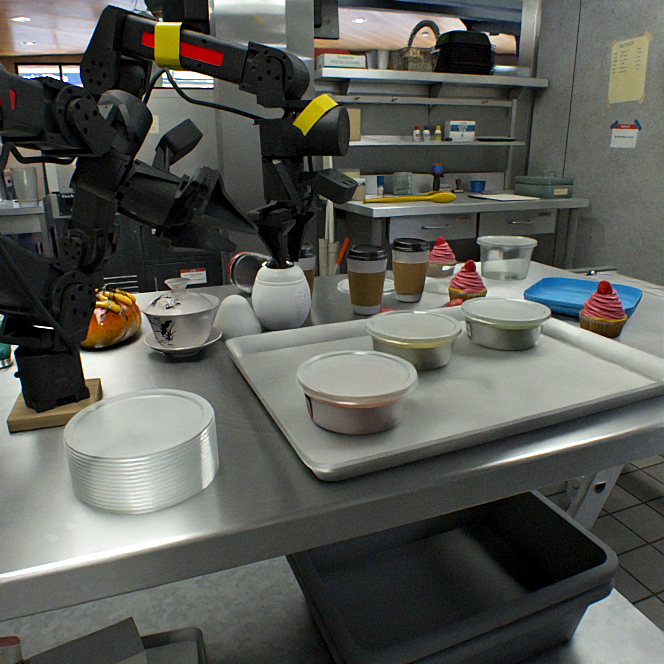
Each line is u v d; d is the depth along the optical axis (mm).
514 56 10606
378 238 2295
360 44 8770
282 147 693
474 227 2505
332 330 751
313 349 721
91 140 523
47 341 511
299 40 2523
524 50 3055
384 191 2867
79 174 560
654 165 2406
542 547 1084
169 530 385
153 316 664
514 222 2527
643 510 1733
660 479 1894
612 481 1421
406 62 2756
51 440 506
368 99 2665
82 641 761
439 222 2434
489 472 459
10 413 525
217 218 603
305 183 709
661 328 800
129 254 2725
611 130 2600
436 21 7193
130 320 754
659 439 529
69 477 448
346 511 418
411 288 927
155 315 659
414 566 1128
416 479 443
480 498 465
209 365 681
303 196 737
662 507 1744
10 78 442
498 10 4656
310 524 410
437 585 1077
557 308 860
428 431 511
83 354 721
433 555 1159
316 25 2748
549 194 2579
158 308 674
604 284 756
